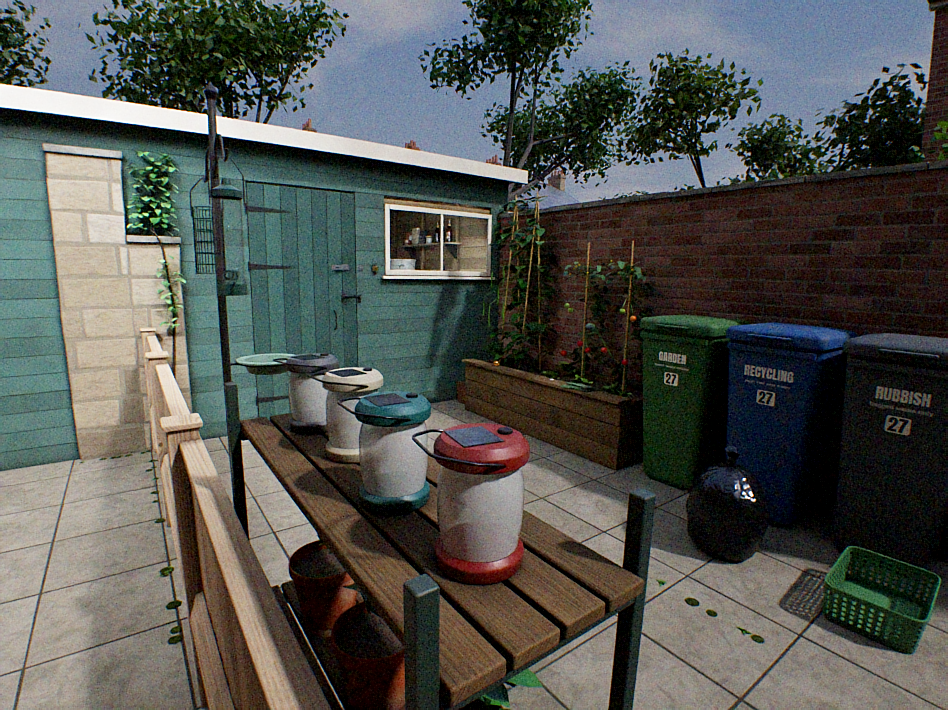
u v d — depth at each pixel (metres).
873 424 2.053
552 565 0.495
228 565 0.720
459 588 0.447
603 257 3.954
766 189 2.897
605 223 3.904
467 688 0.342
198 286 3.459
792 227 2.800
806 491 2.479
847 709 1.386
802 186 2.735
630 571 0.481
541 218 4.485
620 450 3.192
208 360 3.575
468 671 0.351
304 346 3.981
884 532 2.070
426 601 0.320
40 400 3.010
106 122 2.992
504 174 4.690
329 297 4.043
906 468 1.977
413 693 0.332
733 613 1.825
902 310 2.413
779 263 2.879
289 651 0.557
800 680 1.501
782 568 2.116
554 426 3.639
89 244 3.002
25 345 2.923
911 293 2.376
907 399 1.943
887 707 1.386
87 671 1.473
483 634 0.399
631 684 0.504
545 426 3.709
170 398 1.653
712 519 2.143
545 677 1.525
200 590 1.319
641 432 3.305
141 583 1.926
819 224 2.685
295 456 0.760
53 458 3.091
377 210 4.173
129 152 3.091
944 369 1.833
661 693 1.462
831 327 2.454
